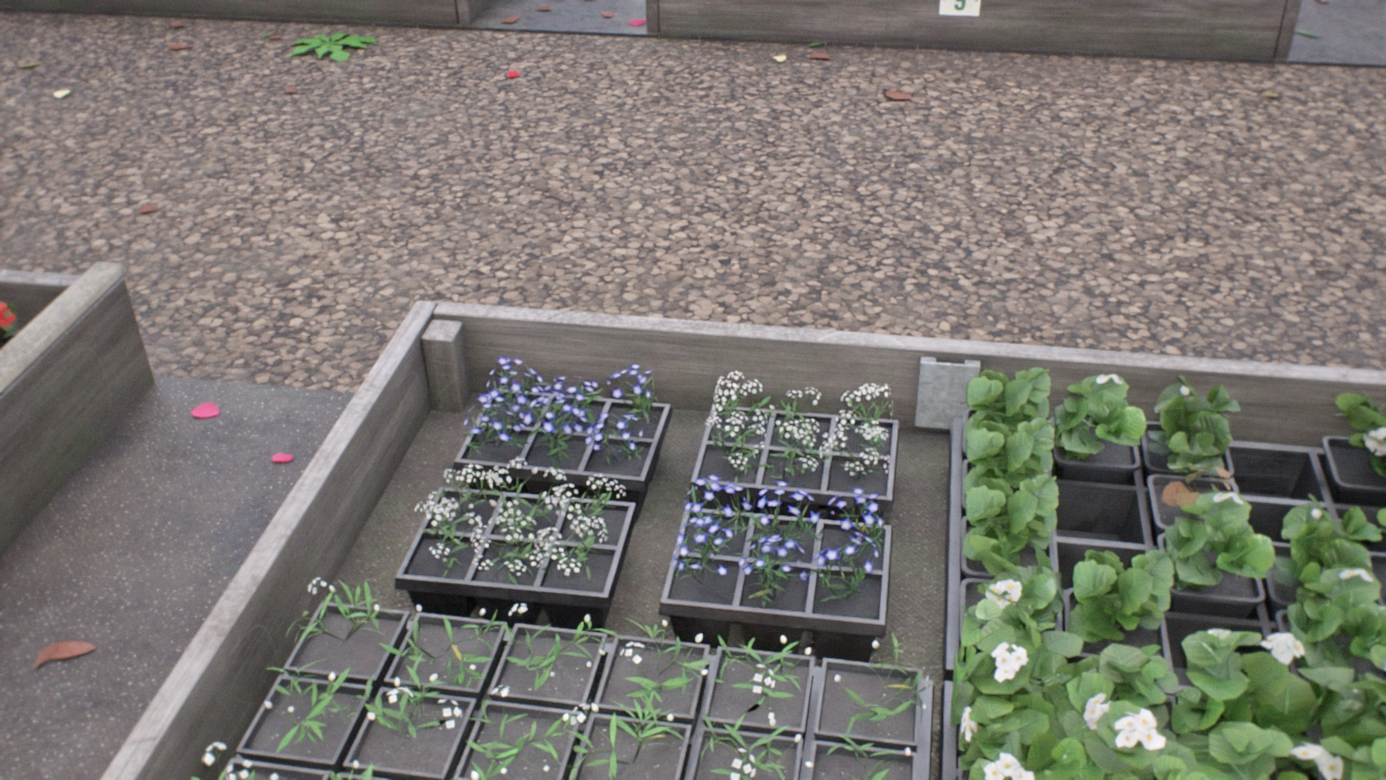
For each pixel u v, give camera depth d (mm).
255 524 1414
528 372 1507
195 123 2298
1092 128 2207
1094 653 1095
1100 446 1283
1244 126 2201
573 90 2385
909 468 1403
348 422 1316
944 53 2495
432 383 1487
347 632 1131
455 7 2641
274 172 2132
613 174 2101
